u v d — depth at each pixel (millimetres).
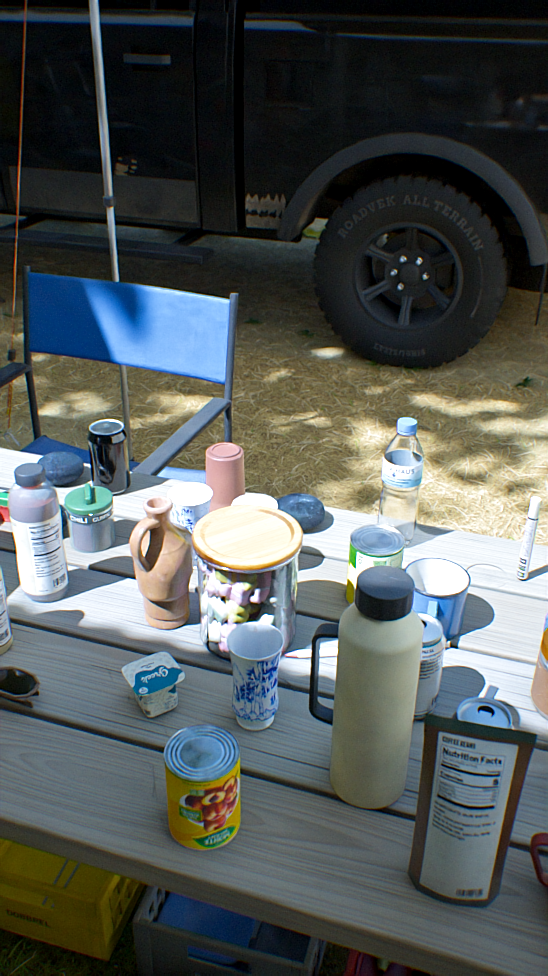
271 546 1096
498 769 774
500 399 3704
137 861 898
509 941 824
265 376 3890
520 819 944
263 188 3778
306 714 1075
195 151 3786
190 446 3302
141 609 1249
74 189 4054
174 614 1198
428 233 4069
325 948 1584
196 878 880
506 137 3378
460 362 4057
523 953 814
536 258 3519
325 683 1122
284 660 1159
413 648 853
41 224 6202
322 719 953
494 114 3354
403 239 3844
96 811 947
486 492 3035
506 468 3167
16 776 987
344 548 1388
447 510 2930
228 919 1552
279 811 949
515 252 4179
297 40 3458
